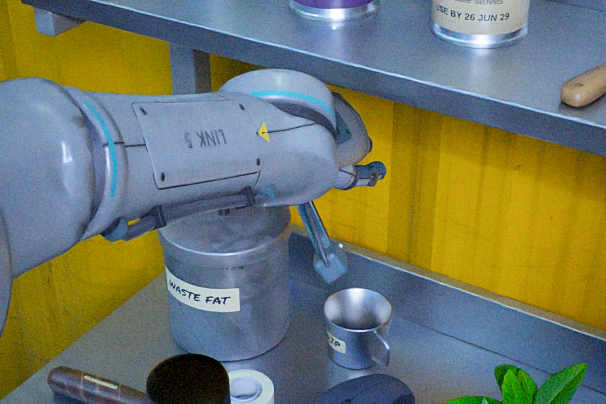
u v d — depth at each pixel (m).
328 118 0.636
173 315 0.989
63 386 0.930
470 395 0.939
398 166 1.017
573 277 0.967
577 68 0.656
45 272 1.441
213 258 0.912
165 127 0.491
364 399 0.885
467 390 0.944
